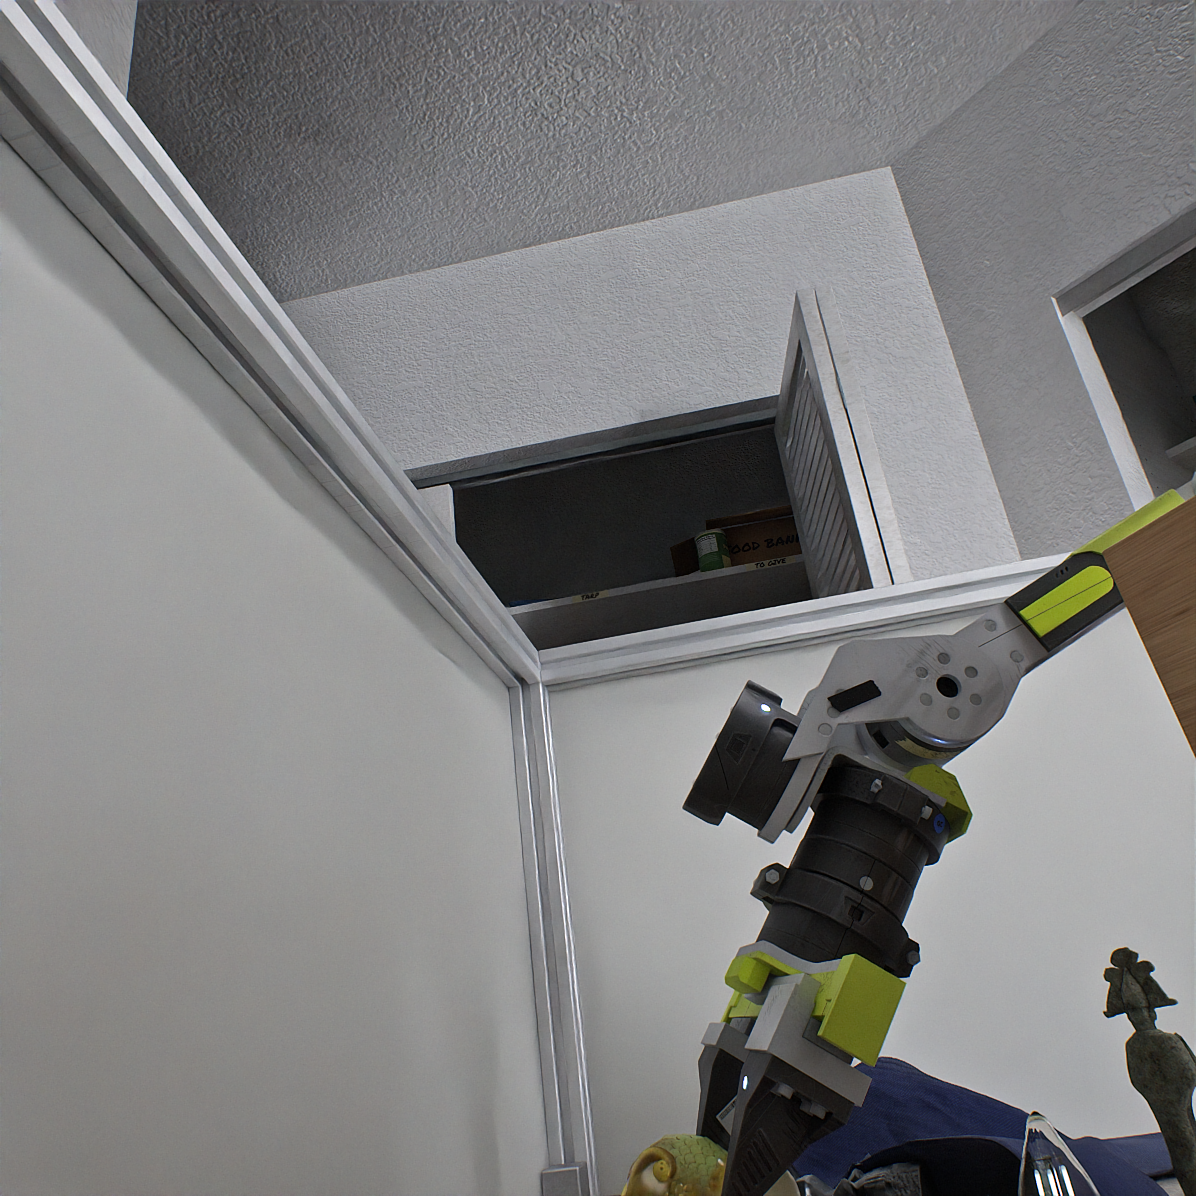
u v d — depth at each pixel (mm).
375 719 730
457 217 2205
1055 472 1785
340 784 648
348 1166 561
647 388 2099
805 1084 372
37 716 385
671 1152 418
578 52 1874
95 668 425
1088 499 1728
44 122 435
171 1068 424
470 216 2206
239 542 574
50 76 407
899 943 440
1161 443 2027
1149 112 1761
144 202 470
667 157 2124
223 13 1724
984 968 981
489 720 1045
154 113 1883
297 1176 507
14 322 416
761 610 1130
